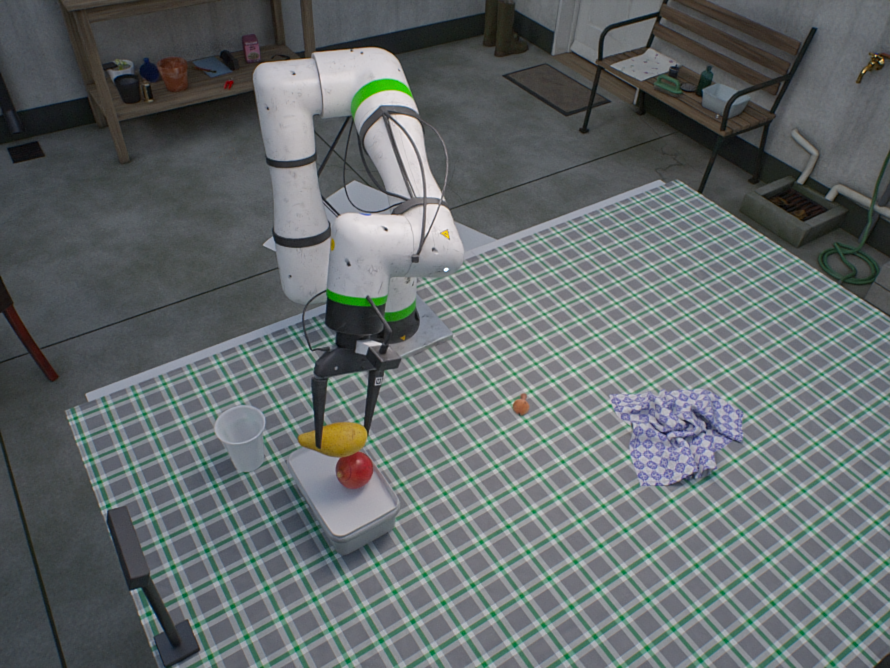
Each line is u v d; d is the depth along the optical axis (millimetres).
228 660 1234
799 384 1750
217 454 1534
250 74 4244
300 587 1332
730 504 1499
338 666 1235
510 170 4106
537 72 5006
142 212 3676
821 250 3688
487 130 4421
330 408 1636
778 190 3901
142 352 2987
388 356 1188
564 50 5258
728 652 1280
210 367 1709
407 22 5038
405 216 1230
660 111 4579
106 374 2894
